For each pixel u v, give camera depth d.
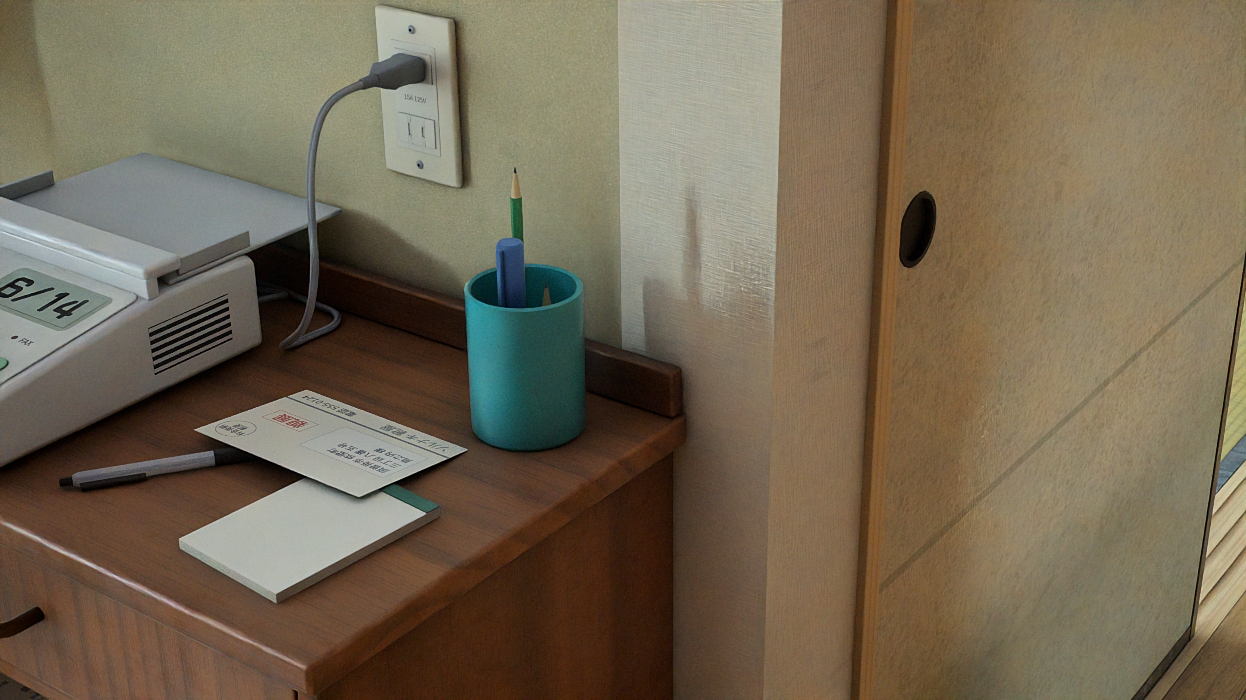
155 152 1.461
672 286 1.183
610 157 1.175
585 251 1.218
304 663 0.959
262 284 1.404
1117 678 2.050
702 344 1.185
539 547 1.127
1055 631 1.824
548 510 1.104
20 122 1.559
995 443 1.559
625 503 1.197
